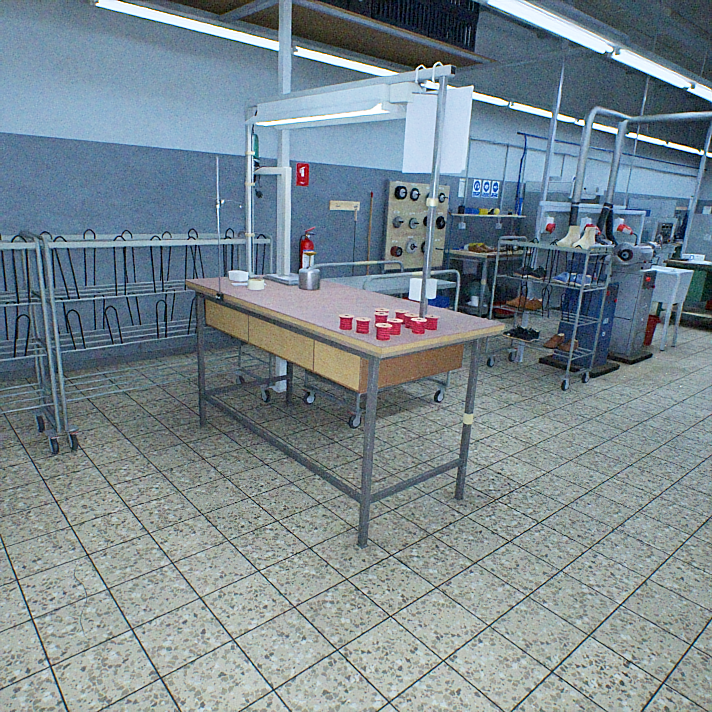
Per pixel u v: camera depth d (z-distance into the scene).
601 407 4.173
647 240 9.199
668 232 9.387
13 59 3.634
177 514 2.532
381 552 2.338
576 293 4.960
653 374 5.083
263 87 4.823
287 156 3.712
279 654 1.797
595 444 3.516
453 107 2.137
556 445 3.471
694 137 11.087
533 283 5.094
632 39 7.360
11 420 3.418
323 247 5.692
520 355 5.240
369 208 5.966
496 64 4.900
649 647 1.906
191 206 4.670
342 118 2.721
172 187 4.525
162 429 3.403
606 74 8.375
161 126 4.348
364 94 2.399
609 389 4.597
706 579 2.275
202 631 1.873
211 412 3.699
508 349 5.193
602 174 9.056
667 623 2.021
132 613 1.936
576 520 2.653
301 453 3.186
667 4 6.044
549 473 3.104
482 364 5.114
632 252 5.192
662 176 10.569
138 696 1.624
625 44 4.076
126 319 4.551
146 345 4.719
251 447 3.228
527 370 5.003
